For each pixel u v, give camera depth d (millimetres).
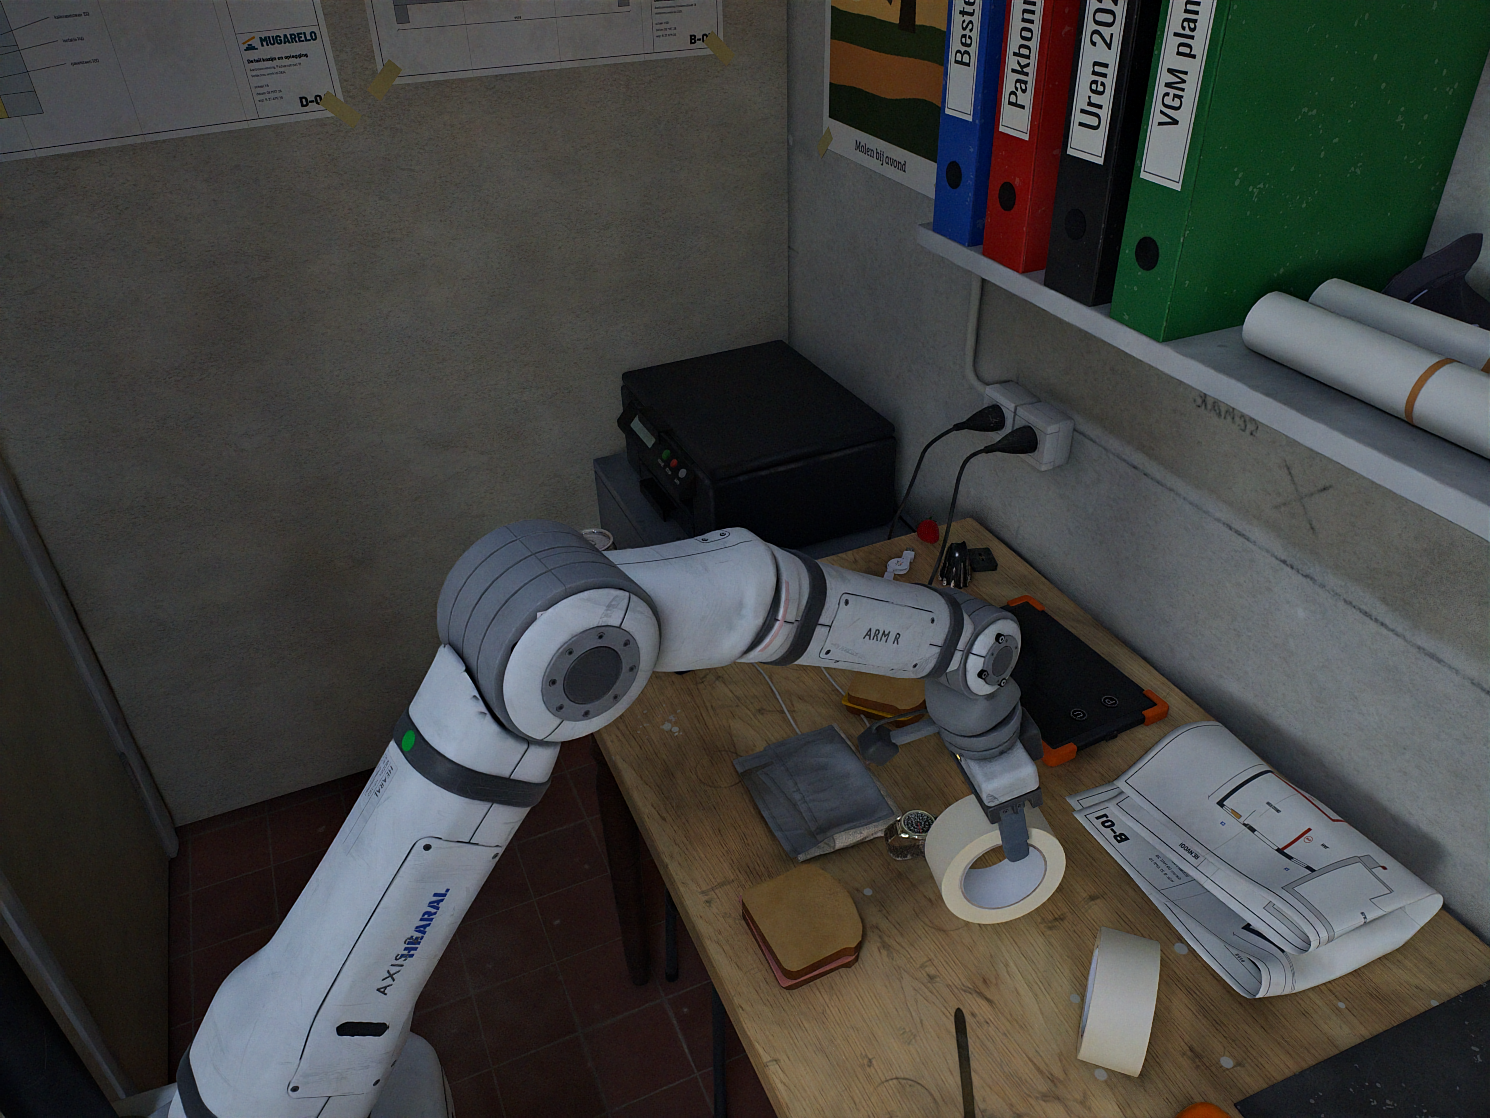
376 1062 589
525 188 1878
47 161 1578
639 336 2111
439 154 1793
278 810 2276
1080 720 1311
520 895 2074
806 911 1070
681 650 605
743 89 1947
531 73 1788
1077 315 960
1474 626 996
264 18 1597
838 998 1025
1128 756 1280
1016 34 942
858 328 1957
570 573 536
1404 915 1050
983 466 1691
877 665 728
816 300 2085
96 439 1799
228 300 1774
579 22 1777
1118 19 830
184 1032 1850
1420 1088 931
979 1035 989
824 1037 992
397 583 2168
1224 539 1258
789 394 1905
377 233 1816
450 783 546
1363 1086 934
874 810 1184
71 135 1573
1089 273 934
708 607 602
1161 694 1370
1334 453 748
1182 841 1141
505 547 560
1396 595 1064
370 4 1643
